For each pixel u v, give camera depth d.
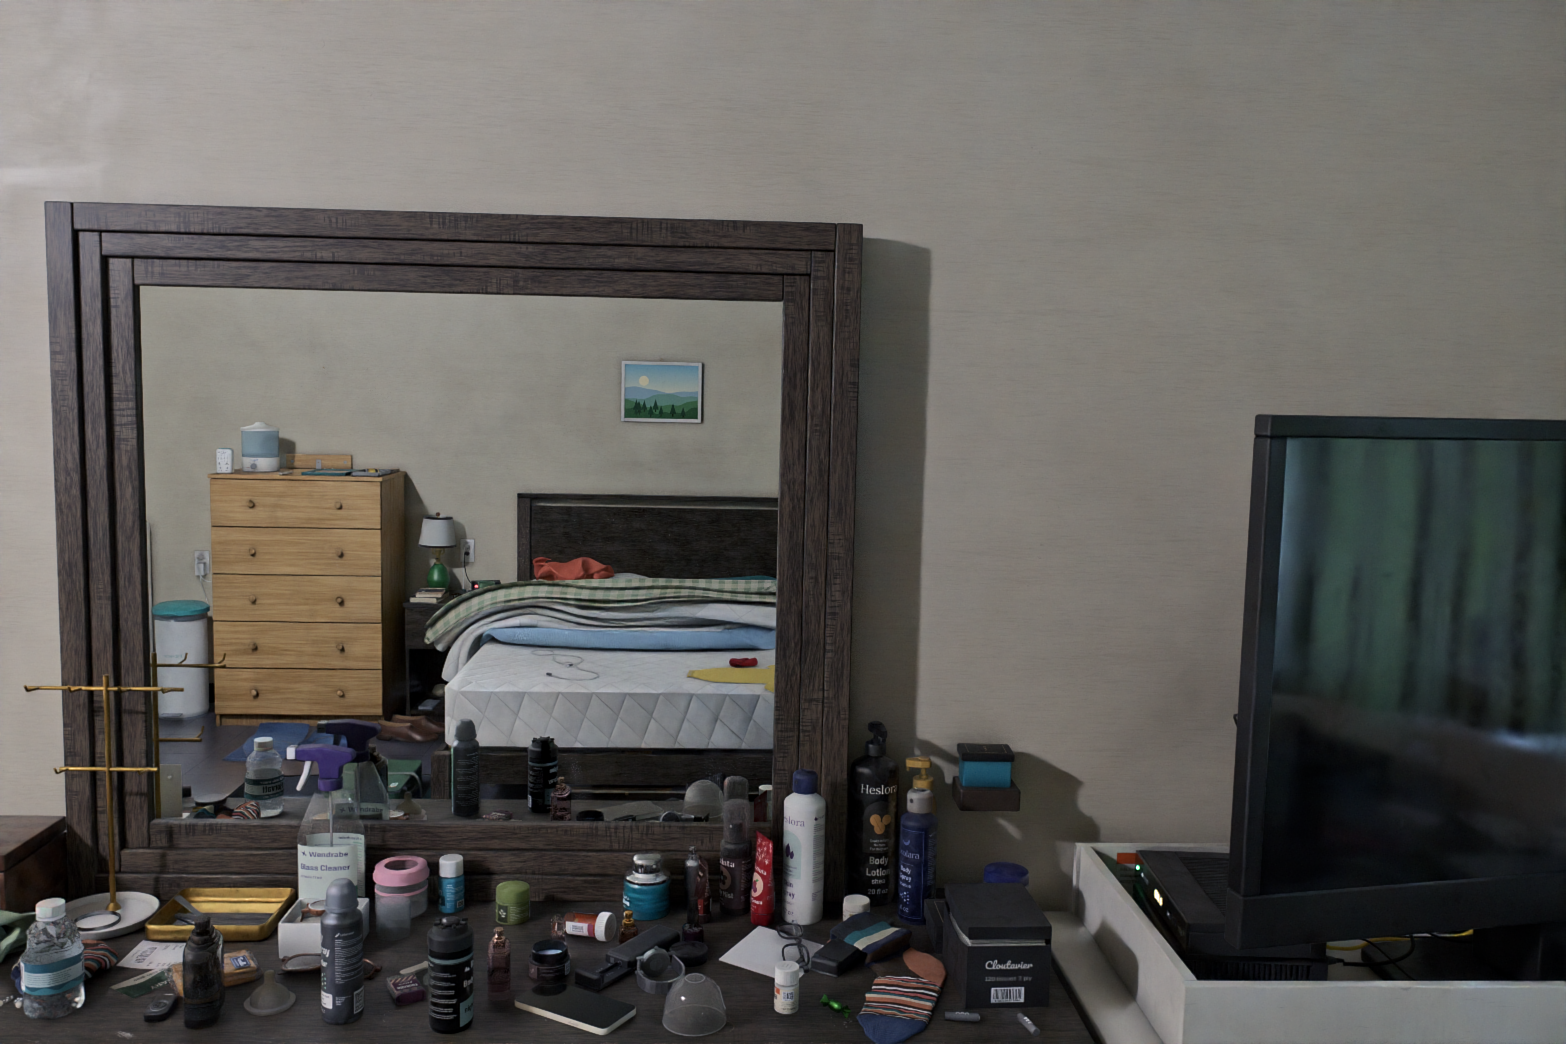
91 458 1.886
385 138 1.927
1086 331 2.002
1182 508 2.037
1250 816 1.591
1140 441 2.023
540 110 1.932
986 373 2.002
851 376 1.914
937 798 2.068
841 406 1.918
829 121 1.952
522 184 1.942
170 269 1.874
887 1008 1.649
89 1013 1.604
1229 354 2.015
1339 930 1.638
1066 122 1.968
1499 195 2.008
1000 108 1.961
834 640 1.954
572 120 1.936
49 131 1.905
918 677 2.047
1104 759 2.074
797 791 1.909
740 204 1.959
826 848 1.987
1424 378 2.033
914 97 1.954
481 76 1.924
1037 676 2.055
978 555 2.031
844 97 1.950
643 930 1.883
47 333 1.934
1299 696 1.592
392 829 1.973
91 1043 1.532
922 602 2.035
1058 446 2.019
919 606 2.035
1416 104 1.988
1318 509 1.571
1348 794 1.623
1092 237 1.988
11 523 1.961
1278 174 1.990
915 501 2.018
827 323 1.913
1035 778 2.072
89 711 1.919
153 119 1.910
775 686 1.977
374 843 1.974
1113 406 2.016
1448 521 1.615
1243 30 1.965
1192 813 2.090
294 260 1.872
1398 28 1.975
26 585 1.971
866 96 1.951
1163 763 2.079
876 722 1.991
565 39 1.923
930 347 1.994
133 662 1.930
